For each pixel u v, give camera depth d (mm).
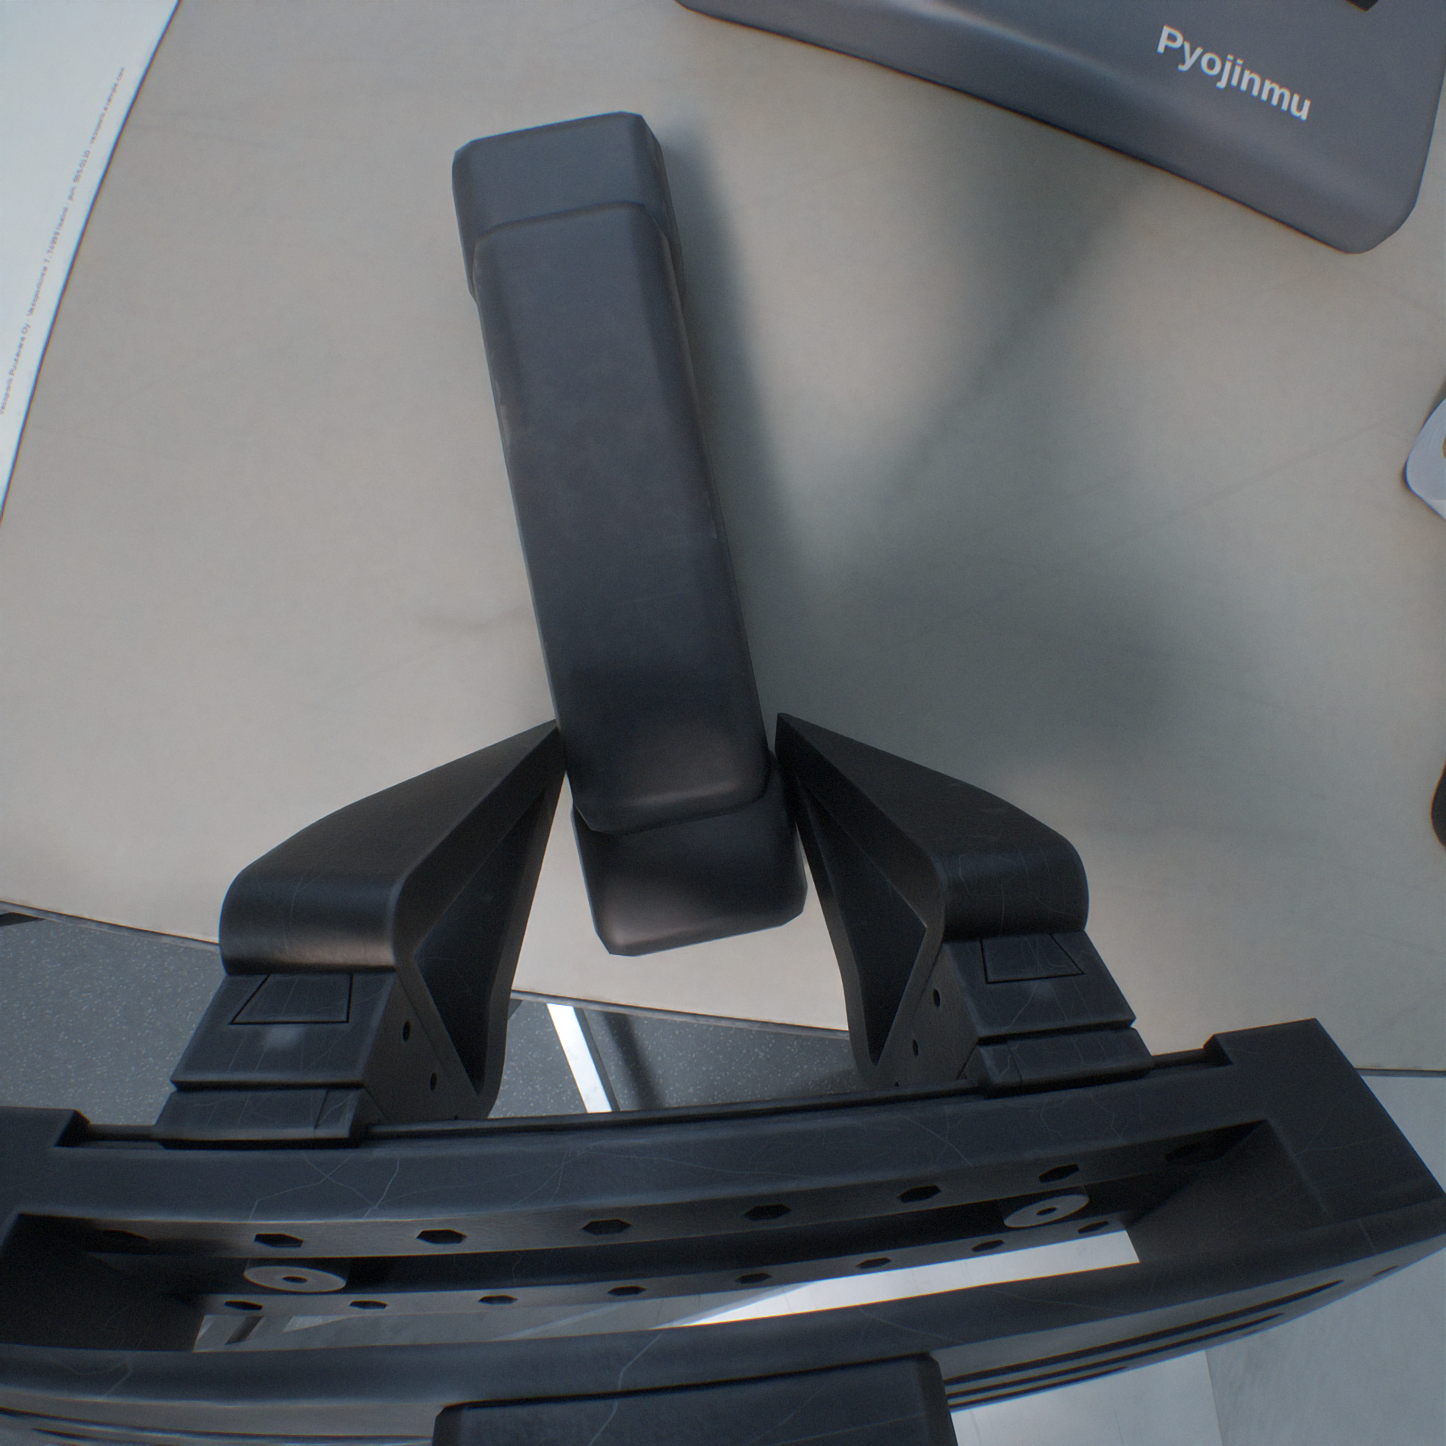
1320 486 161
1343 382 160
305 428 150
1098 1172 64
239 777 153
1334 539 162
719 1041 1075
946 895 75
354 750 154
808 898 160
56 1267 50
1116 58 130
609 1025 1067
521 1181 55
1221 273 158
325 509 151
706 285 153
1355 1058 168
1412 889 166
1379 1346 482
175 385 148
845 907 114
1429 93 127
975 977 72
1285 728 163
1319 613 162
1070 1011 69
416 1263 68
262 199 147
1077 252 156
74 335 146
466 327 151
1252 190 145
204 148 146
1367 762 164
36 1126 53
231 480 150
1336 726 164
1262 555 161
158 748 152
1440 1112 484
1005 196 155
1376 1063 168
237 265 148
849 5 133
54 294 145
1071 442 158
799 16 138
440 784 97
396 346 150
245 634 152
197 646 151
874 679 158
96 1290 54
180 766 152
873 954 108
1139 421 158
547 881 157
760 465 155
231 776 153
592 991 158
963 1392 59
